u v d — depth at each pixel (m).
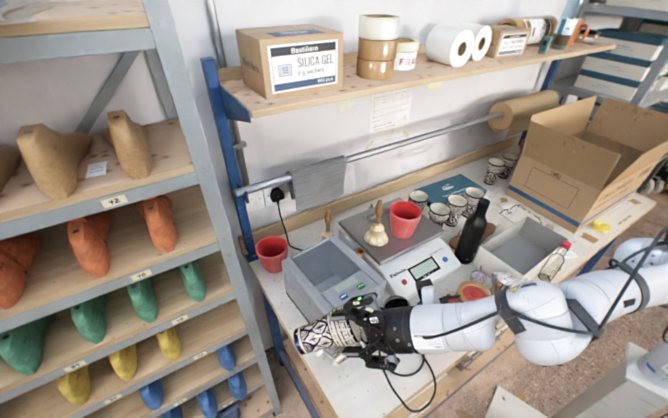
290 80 0.702
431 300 0.524
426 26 1.114
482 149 1.734
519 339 0.400
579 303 0.397
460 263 1.105
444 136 1.534
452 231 1.285
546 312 0.374
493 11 1.251
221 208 0.725
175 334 0.949
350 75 0.868
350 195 1.361
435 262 1.081
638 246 0.527
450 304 0.468
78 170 0.608
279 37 0.640
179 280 0.908
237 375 1.177
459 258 1.127
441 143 1.552
